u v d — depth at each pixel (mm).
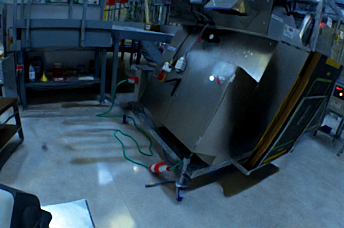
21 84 2057
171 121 1441
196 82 1354
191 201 1411
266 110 1520
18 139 1627
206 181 1642
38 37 1947
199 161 1894
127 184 1465
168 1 3311
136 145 1970
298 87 1073
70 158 1593
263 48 1321
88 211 338
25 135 1726
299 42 1401
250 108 1378
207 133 1236
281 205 1451
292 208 1422
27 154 1493
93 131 2060
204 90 1281
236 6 1258
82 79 2524
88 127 2114
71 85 2950
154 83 1730
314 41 1547
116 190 1386
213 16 1510
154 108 1631
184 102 1392
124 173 1571
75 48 2741
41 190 1202
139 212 1244
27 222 168
